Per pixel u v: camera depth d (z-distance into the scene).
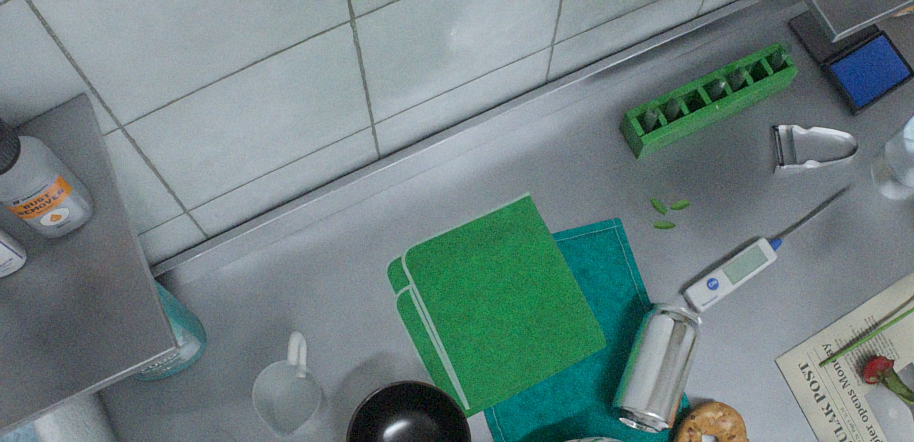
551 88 1.021
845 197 1.047
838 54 1.102
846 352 0.978
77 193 0.573
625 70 1.062
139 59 0.637
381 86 0.855
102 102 0.660
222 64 0.697
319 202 0.989
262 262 1.022
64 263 0.595
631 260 1.019
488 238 1.021
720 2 1.049
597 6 0.913
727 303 1.008
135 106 0.687
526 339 0.984
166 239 0.924
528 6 0.847
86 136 0.623
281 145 0.865
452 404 0.902
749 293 1.011
